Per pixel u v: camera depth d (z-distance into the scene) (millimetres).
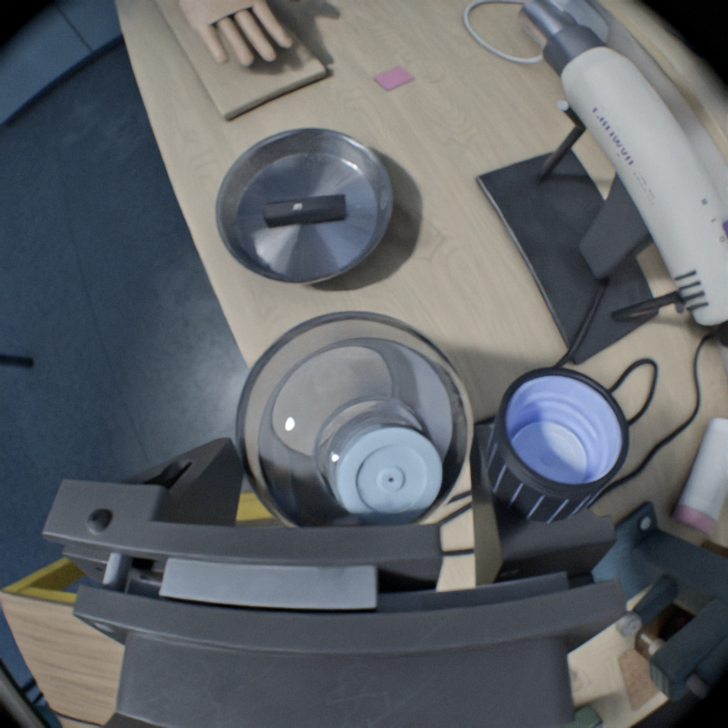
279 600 69
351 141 346
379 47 390
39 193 1302
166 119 394
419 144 384
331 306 381
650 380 369
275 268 372
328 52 392
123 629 63
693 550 272
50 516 80
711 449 327
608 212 277
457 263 379
